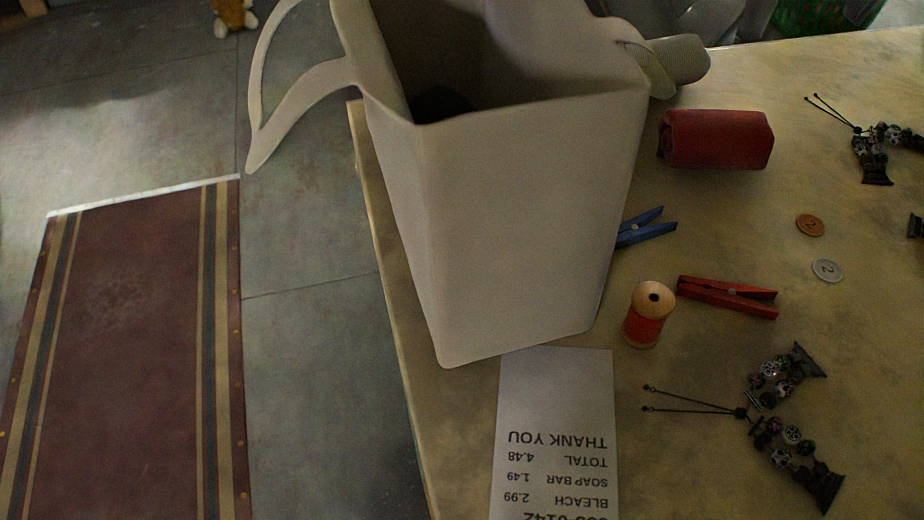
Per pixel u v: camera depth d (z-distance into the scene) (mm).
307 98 309
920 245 472
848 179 524
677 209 500
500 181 292
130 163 1887
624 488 354
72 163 1894
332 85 305
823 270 455
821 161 539
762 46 665
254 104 396
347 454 1280
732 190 514
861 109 591
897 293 441
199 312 1511
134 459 1258
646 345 412
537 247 331
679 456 365
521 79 415
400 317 435
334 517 1192
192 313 1509
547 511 345
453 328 368
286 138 1949
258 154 339
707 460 363
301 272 1598
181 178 1836
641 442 372
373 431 1314
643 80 285
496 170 286
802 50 661
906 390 388
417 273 406
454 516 345
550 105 270
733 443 370
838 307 434
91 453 1264
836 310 433
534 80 387
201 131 1982
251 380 1393
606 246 351
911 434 368
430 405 391
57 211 1744
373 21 387
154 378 1388
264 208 1749
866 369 400
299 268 1607
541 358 411
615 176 309
